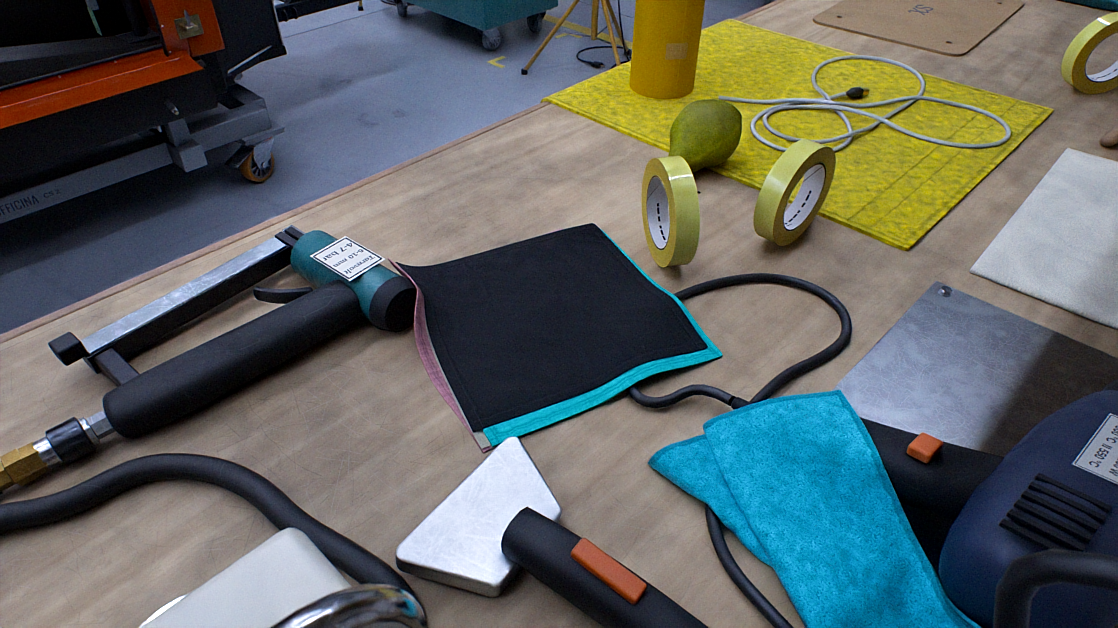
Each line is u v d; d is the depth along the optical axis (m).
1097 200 0.699
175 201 2.403
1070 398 0.509
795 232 0.650
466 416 0.492
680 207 0.564
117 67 1.886
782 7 1.141
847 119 0.824
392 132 2.781
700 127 0.714
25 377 0.526
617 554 0.418
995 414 0.497
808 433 0.435
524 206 0.701
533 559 0.382
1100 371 0.529
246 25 2.299
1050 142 0.799
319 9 2.755
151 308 0.545
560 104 0.866
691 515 0.438
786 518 0.414
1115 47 1.009
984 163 0.756
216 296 0.570
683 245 0.577
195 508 0.442
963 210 0.695
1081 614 0.326
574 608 0.393
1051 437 0.403
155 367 0.493
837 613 0.375
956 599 0.369
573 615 0.390
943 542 0.423
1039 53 0.994
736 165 0.754
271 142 2.472
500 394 0.507
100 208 2.370
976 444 0.477
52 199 2.049
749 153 0.774
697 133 0.715
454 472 0.462
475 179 0.740
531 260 0.627
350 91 3.065
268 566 0.281
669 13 0.811
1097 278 0.607
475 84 3.121
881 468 0.415
